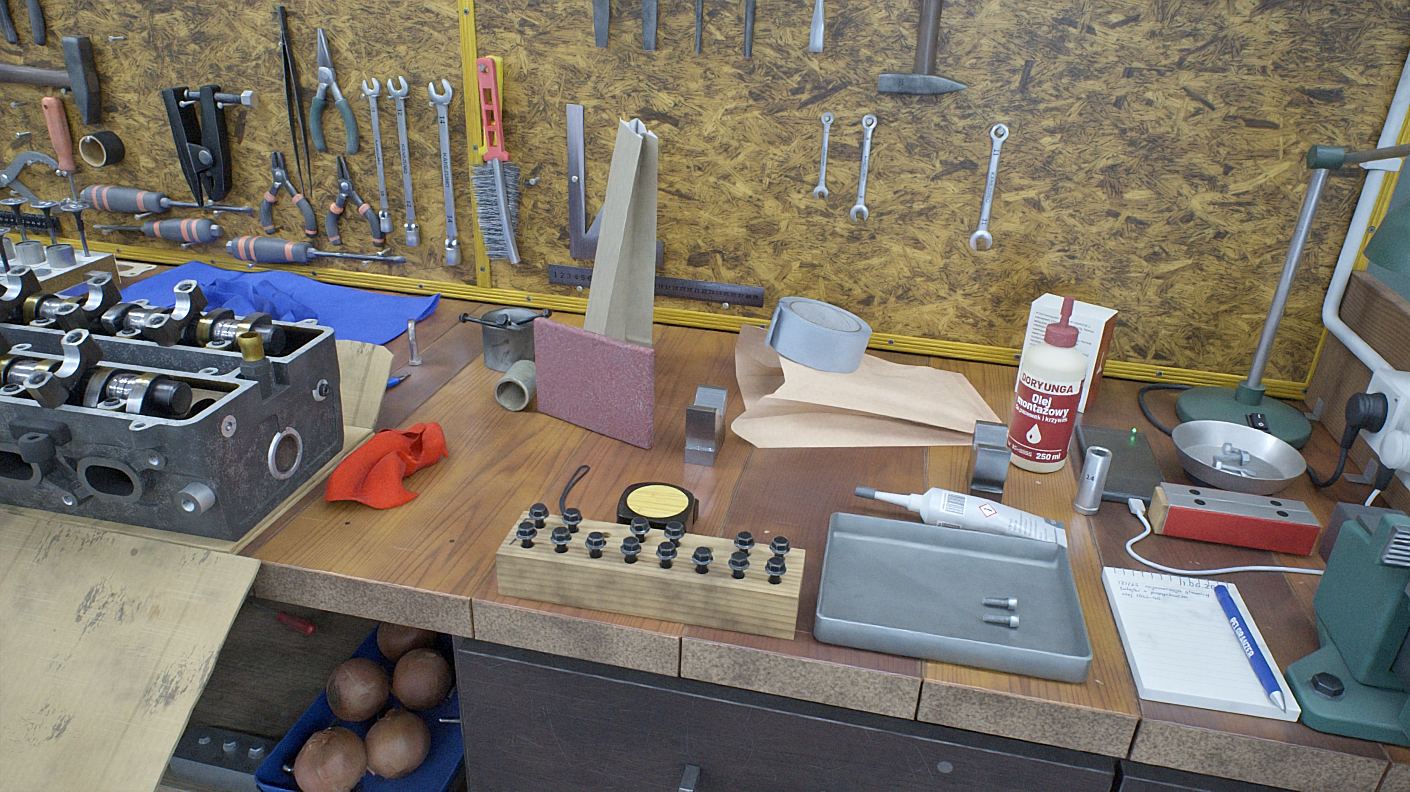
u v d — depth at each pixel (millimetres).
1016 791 742
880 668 684
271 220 1342
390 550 788
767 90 1126
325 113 1261
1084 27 1026
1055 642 713
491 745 850
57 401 720
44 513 802
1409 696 604
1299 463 925
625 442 976
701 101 1148
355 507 845
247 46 1245
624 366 937
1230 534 839
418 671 1136
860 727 749
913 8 1055
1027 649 671
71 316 837
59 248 1257
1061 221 1117
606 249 1054
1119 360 1172
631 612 725
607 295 1032
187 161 1298
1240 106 1026
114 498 747
